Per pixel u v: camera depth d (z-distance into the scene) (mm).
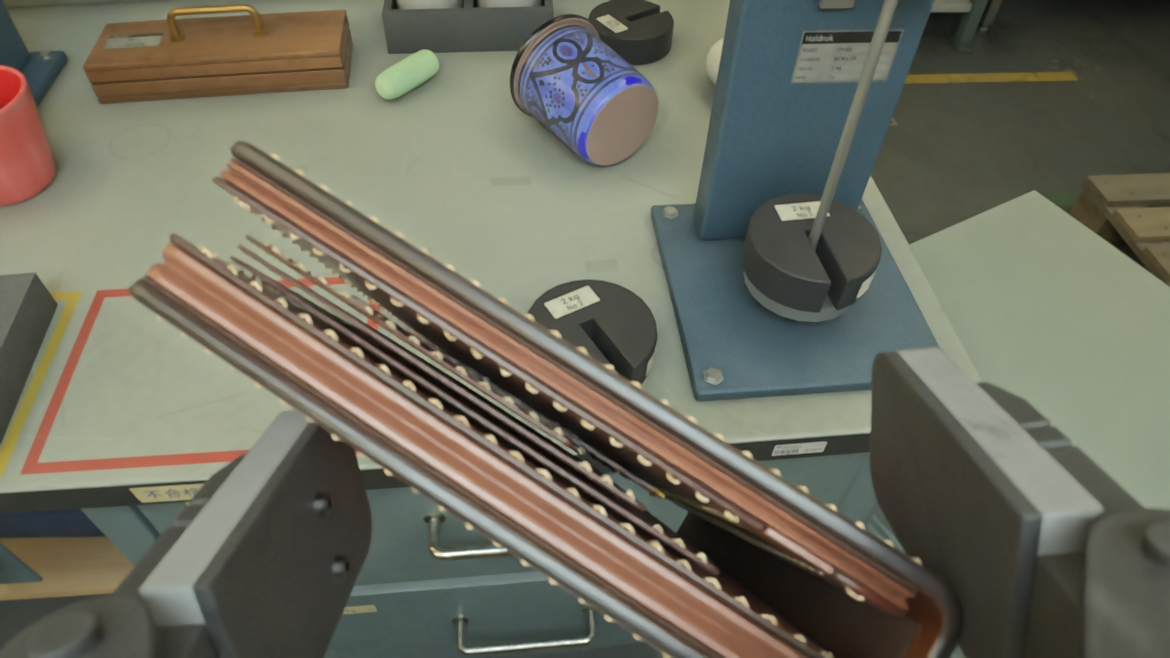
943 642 76
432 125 820
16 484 529
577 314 600
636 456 88
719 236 688
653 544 79
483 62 906
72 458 544
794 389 588
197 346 614
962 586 75
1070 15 2749
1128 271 1156
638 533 86
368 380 79
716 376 585
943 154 2159
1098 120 2299
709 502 86
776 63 563
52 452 547
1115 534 57
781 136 613
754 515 77
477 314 81
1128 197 1831
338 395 79
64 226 705
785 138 615
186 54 818
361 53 915
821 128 611
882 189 2048
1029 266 1157
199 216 717
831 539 77
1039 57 2539
